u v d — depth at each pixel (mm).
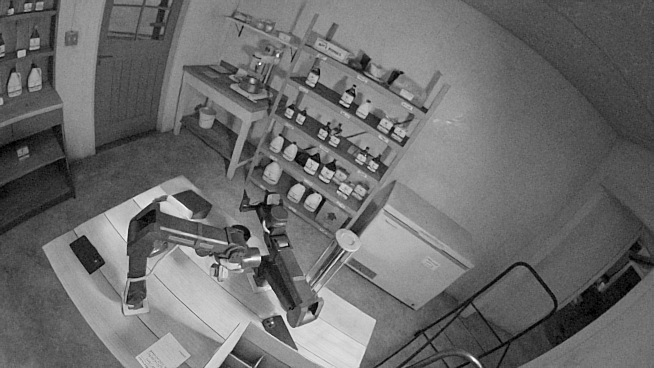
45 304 875
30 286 863
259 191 2746
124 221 851
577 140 1654
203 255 898
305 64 2418
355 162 2211
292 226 2571
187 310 744
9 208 964
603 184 1460
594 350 817
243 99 2259
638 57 524
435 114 2144
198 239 548
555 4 786
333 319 987
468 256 1964
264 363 659
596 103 1376
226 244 609
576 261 1989
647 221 861
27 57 745
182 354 620
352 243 772
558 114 1666
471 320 2583
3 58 600
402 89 1860
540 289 2278
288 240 842
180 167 2436
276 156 2445
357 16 2045
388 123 1980
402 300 2324
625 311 757
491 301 2594
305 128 2298
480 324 2585
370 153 2529
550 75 1579
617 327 753
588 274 1953
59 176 1441
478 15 1649
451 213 2427
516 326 2569
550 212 1985
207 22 2229
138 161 2190
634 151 1179
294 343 815
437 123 2167
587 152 1637
